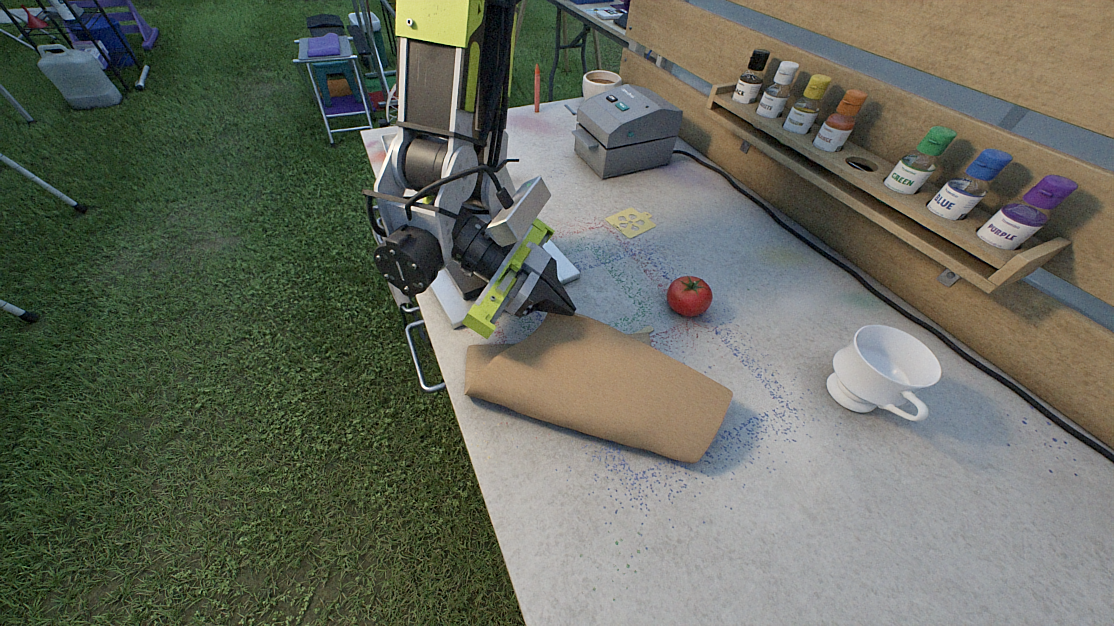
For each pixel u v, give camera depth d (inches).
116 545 40.00
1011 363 19.92
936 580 14.40
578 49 141.02
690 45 31.73
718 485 16.24
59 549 39.66
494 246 17.54
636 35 36.89
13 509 41.81
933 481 16.67
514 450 16.88
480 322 16.09
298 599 37.62
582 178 30.90
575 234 26.42
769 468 16.77
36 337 55.51
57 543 39.98
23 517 40.63
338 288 62.29
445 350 20.06
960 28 18.16
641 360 18.15
